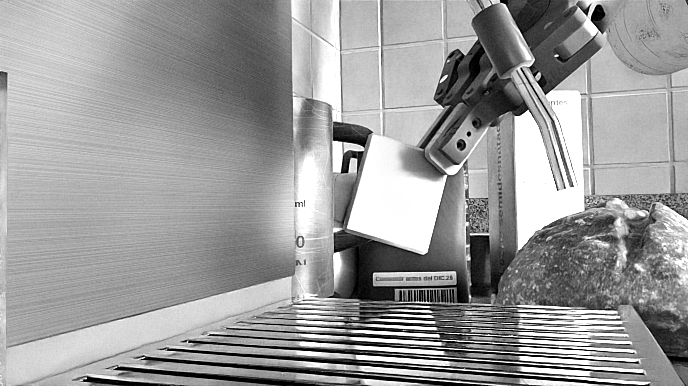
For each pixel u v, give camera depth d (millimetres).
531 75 231
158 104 190
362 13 957
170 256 194
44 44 149
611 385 128
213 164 219
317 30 879
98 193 165
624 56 583
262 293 256
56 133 152
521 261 393
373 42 950
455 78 387
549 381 132
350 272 530
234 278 231
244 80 242
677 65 550
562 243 382
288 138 280
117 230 171
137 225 179
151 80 188
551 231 407
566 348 166
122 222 173
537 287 371
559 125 228
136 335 181
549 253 380
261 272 251
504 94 322
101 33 168
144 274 182
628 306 229
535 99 229
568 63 312
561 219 425
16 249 140
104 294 166
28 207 143
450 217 512
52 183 150
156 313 190
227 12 232
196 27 212
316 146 405
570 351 159
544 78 321
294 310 232
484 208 866
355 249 543
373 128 947
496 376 136
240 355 165
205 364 157
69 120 156
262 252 252
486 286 664
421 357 158
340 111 965
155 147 188
